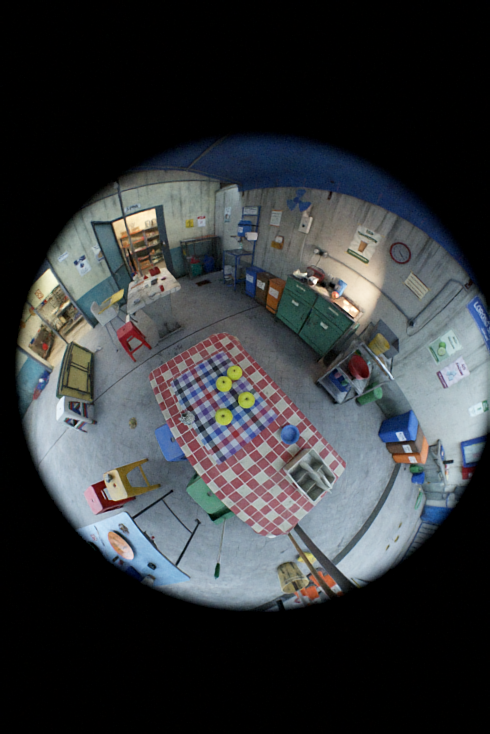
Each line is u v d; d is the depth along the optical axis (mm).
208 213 1577
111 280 1347
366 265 838
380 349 761
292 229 1142
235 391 686
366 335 992
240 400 610
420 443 712
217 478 464
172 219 1261
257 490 459
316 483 462
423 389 815
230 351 802
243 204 1168
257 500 432
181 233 1698
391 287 754
